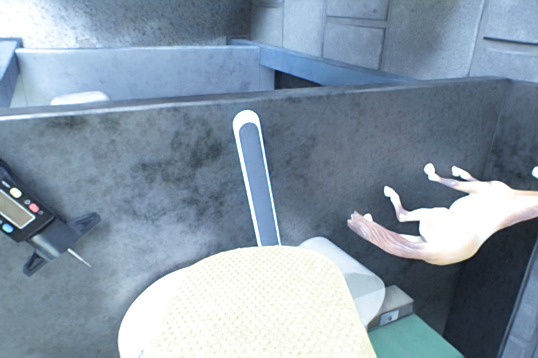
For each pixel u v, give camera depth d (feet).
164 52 3.122
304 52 3.290
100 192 1.139
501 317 1.997
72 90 2.931
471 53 1.991
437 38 2.144
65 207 1.111
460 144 1.790
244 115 1.240
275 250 0.885
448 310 2.300
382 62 2.556
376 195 1.666
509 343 2.070
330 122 1.417
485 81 1.712
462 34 2.010
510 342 2.064
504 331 1.996
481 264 2.048
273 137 1.333
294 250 0.876
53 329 1.231
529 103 1.705
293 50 3.437
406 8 2.295
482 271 2.050
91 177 1.112
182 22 3.777
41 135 1.017
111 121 1.081
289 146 1.375
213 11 3.868
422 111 1.604
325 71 2.682
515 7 1.764
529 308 1.941
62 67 2.848
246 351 0.566
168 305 0.696
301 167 1.433
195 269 0.816
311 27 3.143
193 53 3.226
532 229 1.784
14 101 2.793
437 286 2.149
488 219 1.409
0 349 1.178
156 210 1.239
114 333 1.336
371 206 1.677
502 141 1.839
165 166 1.199
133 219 1.215
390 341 1.712
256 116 1.261
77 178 1.096
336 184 1.540
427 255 1.359
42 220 1.049
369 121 1.497
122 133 1.106
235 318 0.643
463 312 2.201
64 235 1.105
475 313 2.132
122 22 3.550
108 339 1.334
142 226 1.238
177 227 1.295
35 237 1.071
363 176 1.590
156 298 1.243
